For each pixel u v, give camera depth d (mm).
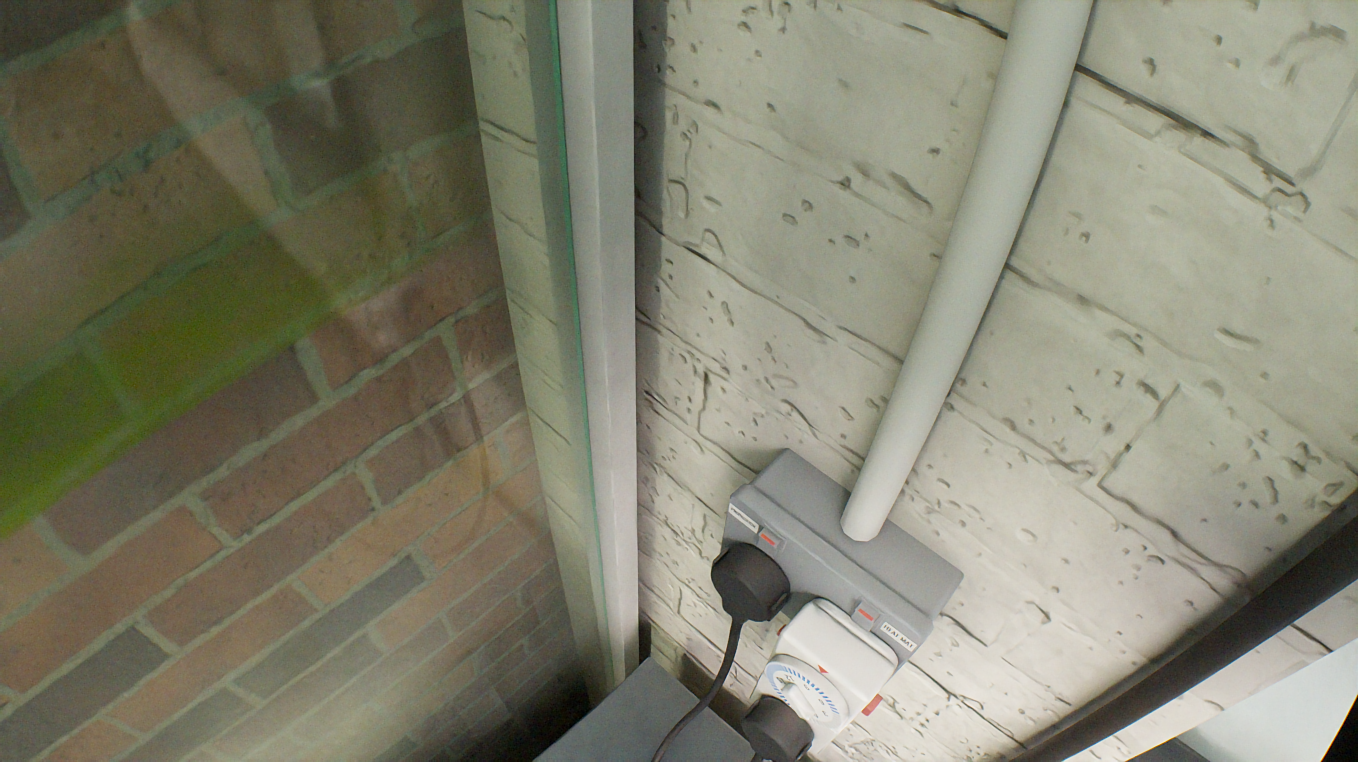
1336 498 150
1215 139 142
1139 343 190
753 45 243
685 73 274
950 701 368
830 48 220
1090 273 193
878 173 234
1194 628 214
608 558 533
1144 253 175
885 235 246
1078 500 236
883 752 469
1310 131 120
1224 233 152
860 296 270
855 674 295
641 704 536
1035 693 307
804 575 329
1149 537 217
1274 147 129
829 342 297
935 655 356
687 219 322
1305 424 151
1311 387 146
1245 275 152
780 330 316
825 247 271
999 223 188
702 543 495
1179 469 196
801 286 292
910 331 260
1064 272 200
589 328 357
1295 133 123
